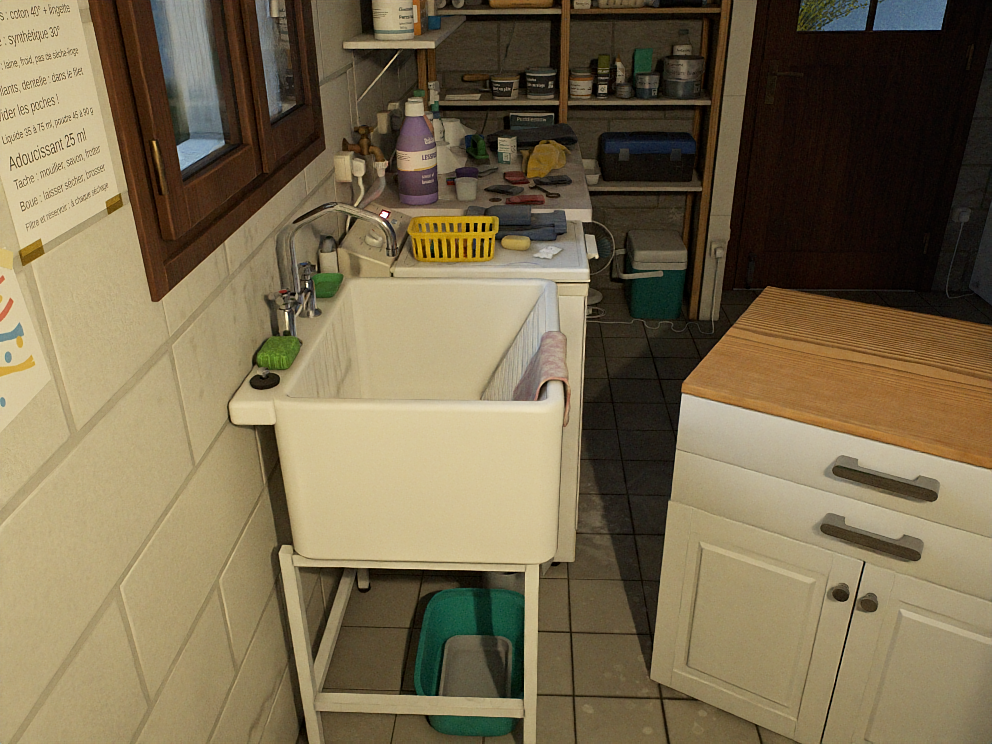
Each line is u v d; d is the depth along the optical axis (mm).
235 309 1396
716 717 1846
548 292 1767
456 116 3865
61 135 874
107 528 983
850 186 3932
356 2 2295
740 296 4101
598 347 3586
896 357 1686
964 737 1566
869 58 3668
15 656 810
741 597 1712
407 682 1943
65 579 895
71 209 895
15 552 808
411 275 1919
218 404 1324
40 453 849
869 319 1863
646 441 2892
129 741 1046
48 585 864
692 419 1610
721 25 3279
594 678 1949
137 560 1062
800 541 1592
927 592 1492
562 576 2269
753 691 1792
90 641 950
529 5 3351
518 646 2030
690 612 1804
